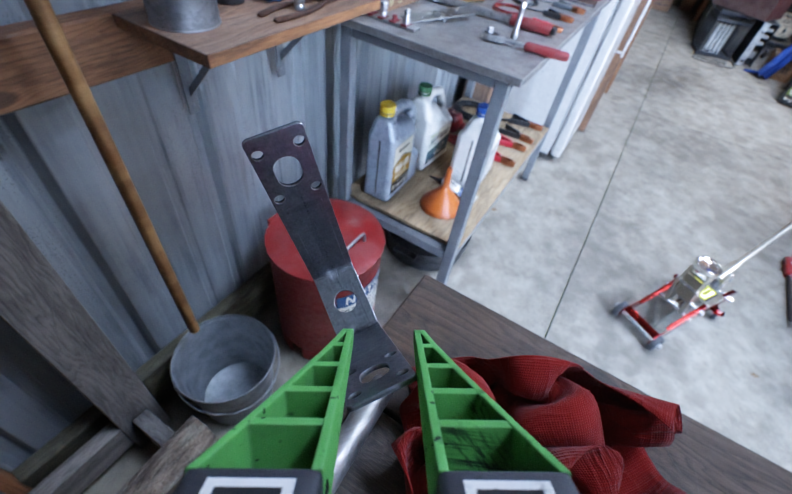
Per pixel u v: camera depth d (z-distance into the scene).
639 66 3.436
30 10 0.462
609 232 1.849
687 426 0.319
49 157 0.638
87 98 0.543
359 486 0.264
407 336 0.346
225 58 0.554
